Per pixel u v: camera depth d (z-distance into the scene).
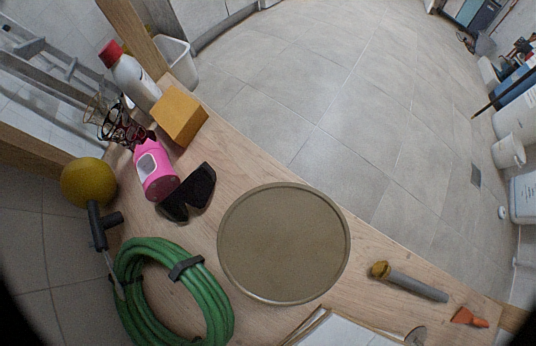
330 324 0.124
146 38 0.303
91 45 0.480
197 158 0.295
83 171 0.166
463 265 0.230
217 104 0.651
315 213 0.166
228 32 0.889
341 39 0.778
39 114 0.180
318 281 0.130
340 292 0.172
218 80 0.709
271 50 0.762
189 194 0.228
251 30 0.868
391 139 0.524
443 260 0.277
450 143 0.472
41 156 0.119
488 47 0.616
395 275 0.151
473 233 0.272
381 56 0.713
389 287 0.156
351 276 0.183
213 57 0.790
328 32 0.810
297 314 0.161
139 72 0.262
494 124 0.429
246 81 0.687
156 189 0.218
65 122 0.325
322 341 0.109
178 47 0.620
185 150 0.304
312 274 0.135
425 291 0.118
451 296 0.099
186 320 0.149
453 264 0.252
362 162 0.504
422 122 0.537
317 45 0.759
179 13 0.550
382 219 0.414
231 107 0.637
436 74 0.652
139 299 0.141
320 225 0.160
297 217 0.166
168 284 0.184
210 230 0.238
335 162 0.515
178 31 0.666
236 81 0.693
